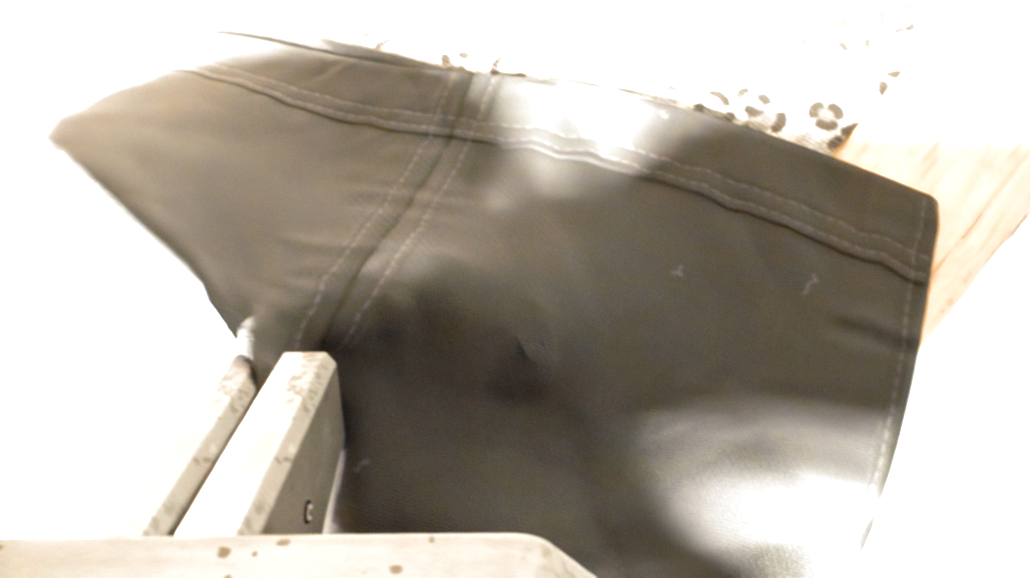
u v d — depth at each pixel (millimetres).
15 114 219
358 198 177
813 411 165
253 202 168
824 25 198
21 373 162
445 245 163
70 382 161
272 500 104
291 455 113
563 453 155
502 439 152
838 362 168
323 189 179
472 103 199
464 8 213
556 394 156
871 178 181
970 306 1067
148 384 162
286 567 76
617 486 156
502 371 153
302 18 219
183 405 123
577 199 183
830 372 167
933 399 1031
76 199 141
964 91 189
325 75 206
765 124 191
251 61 208
